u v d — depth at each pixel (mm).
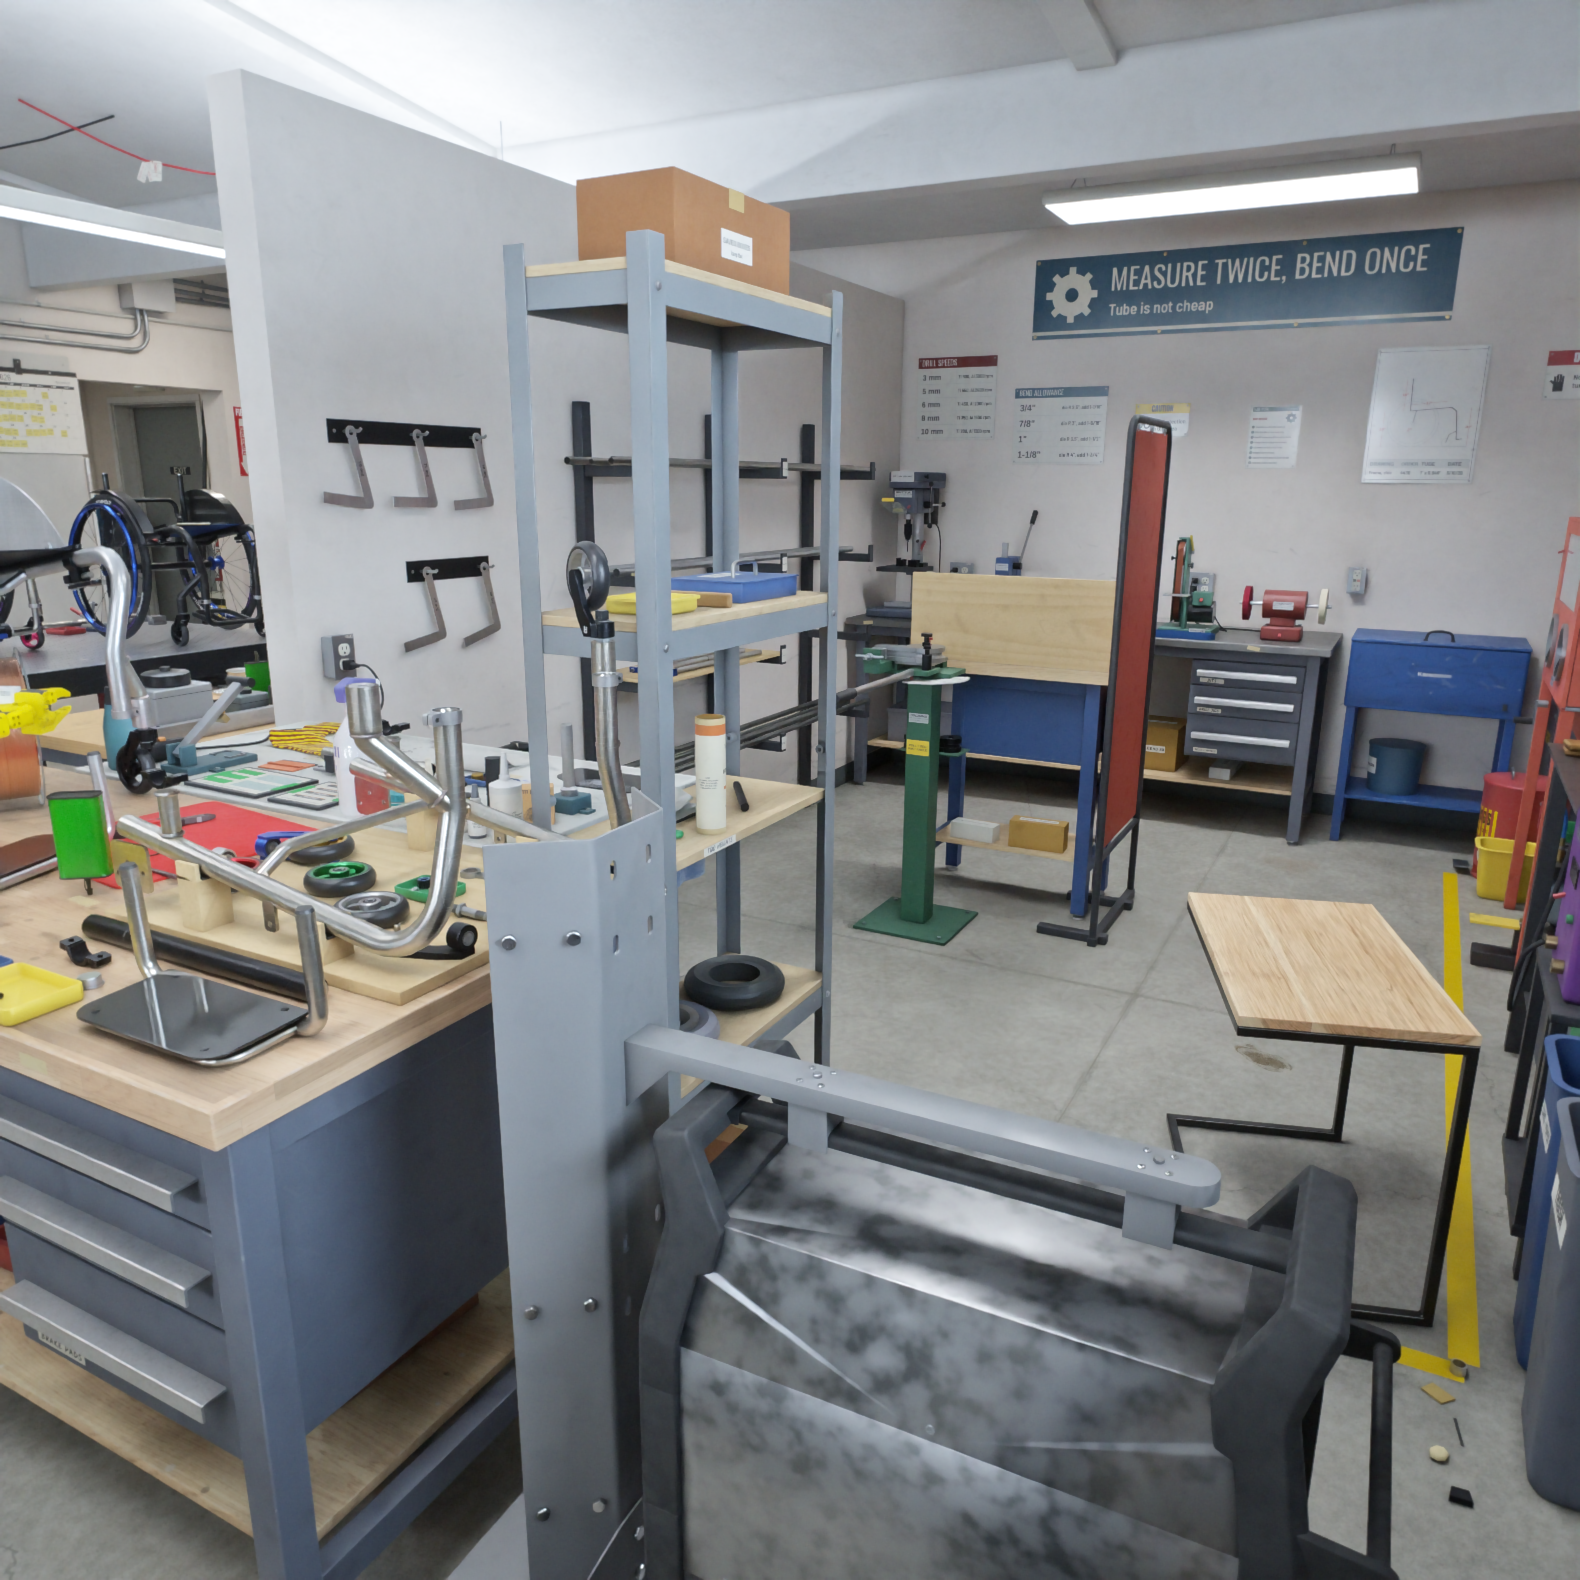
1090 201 4176
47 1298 1497
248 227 2749
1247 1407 944
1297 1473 934
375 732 1315
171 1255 1341
